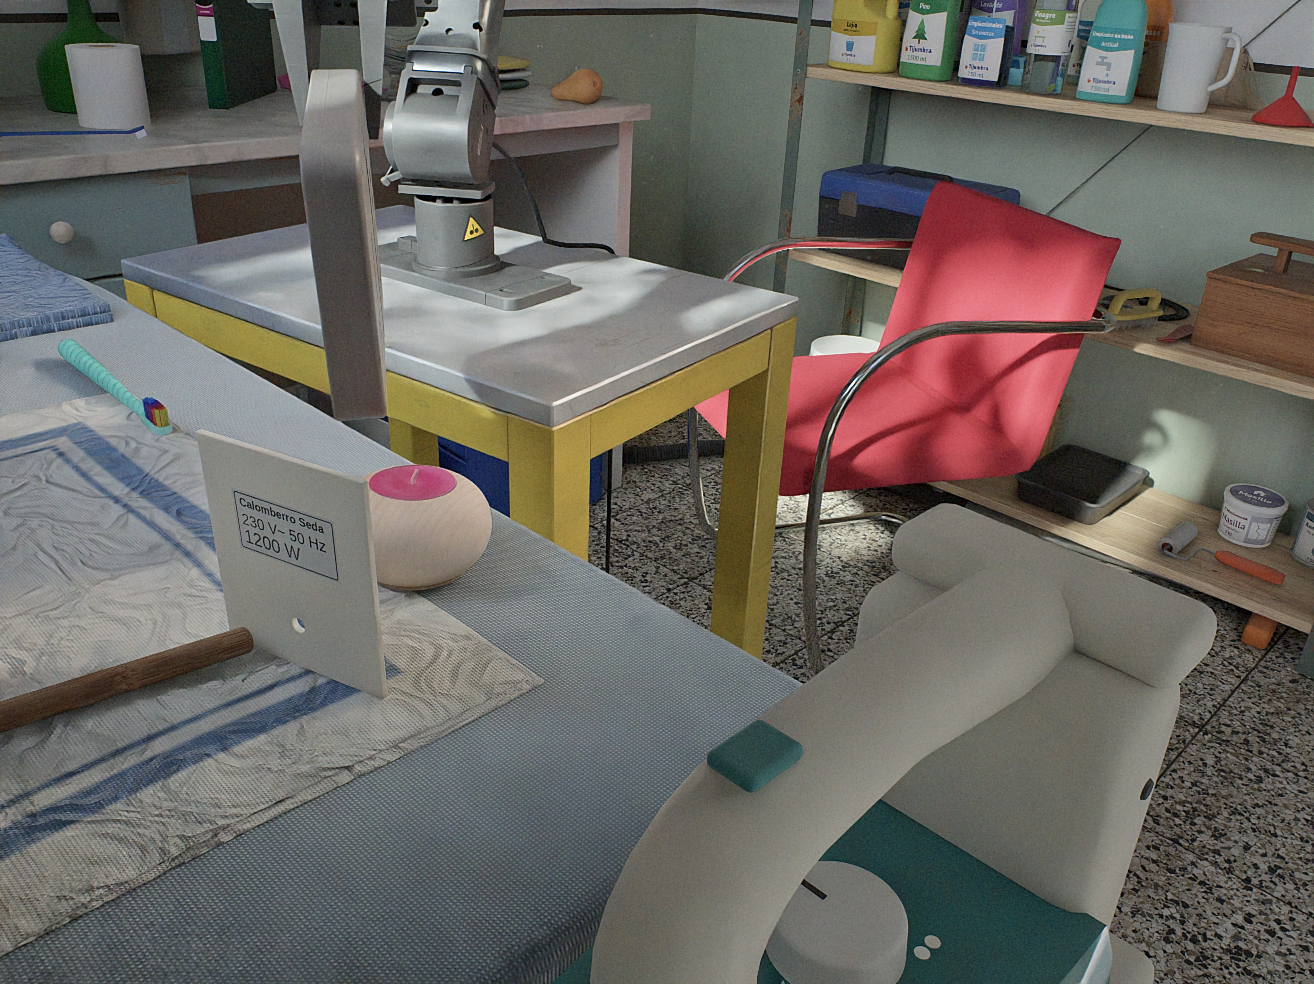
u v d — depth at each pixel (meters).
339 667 0.425
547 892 0.342
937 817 0.300
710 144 3.143
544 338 0.761
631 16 2.877
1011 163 2.527
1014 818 0.282
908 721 0.223
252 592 0.433
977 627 0.249
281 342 0.800
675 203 3.240
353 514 0.386
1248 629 2.100
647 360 0.730
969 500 2.535
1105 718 0.256
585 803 0.378
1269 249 2.199
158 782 0.376
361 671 0.420
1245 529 2.244
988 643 0.248
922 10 2.213
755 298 0.869
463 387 0.696
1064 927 0.274
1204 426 2.392
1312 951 1.459
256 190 2.311
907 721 0.223
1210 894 1.541
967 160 2.602
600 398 0.692
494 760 0.396
